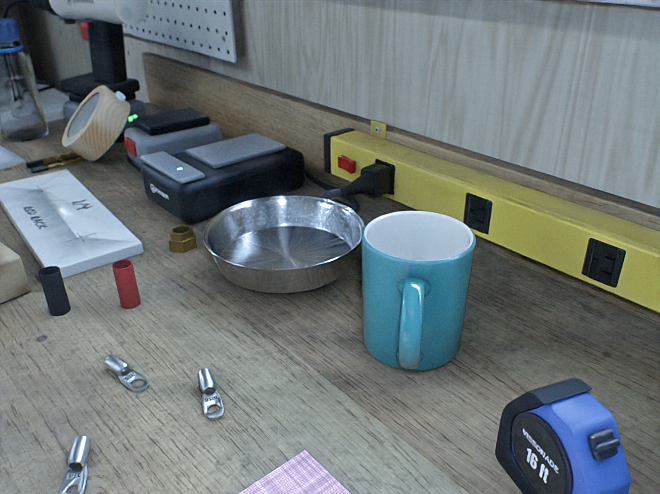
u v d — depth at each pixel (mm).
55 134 932
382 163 601
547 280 534
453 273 386
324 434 374
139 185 743
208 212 641
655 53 427
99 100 782
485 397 402
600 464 285
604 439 283
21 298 517
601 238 442
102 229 607
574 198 492
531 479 321
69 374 427
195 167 657
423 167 567
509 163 546
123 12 792
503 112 541
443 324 405
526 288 522
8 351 452
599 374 422
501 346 451
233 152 682
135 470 351
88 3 799
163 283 536
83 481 341
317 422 383
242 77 863
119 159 828
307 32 717
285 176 694
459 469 349
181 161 658
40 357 445
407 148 616
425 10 571
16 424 385
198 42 881
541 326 473
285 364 435
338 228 588
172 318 488
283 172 690
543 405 302
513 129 539
